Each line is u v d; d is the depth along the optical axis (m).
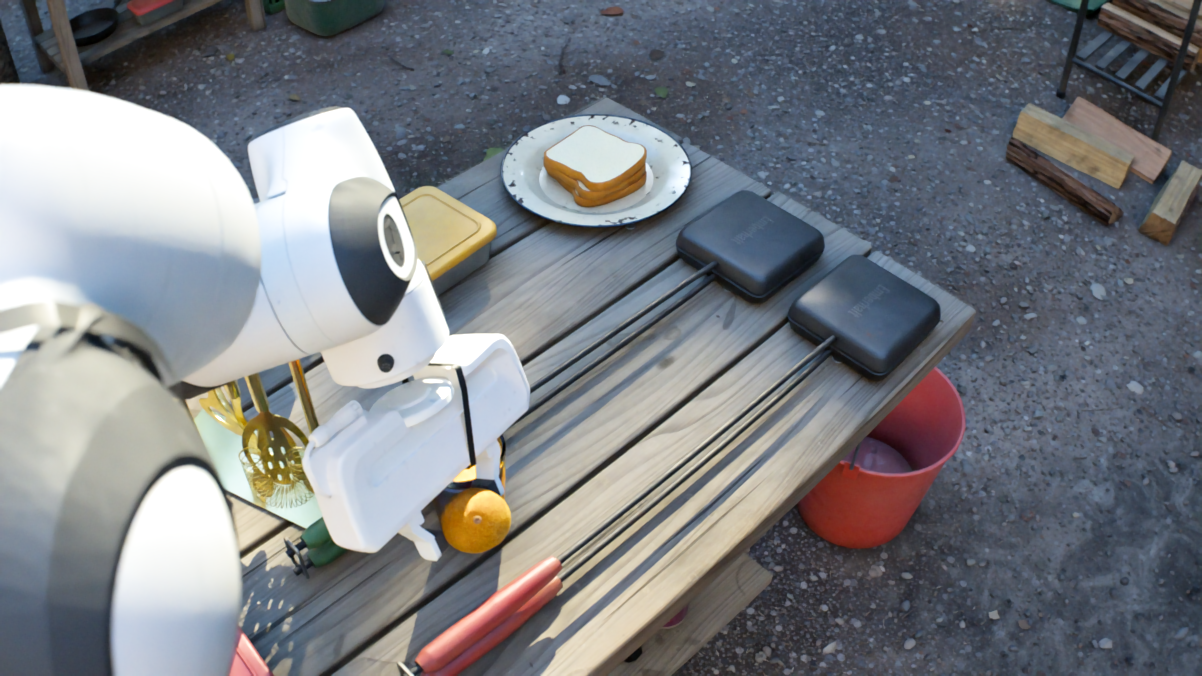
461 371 0.738
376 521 0.682
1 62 2.678
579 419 1.115
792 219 1.287
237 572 0.236
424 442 0.725
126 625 0.188
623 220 1.326
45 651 0.173
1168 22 2.858
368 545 0.676
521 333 1.208
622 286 1.264
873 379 1.138
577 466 1.069
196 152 0.346
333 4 3.149
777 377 1.155
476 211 1.287
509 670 0.900
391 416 0.700
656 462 1.072
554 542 1.002
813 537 1.868
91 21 3.088
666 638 1.375
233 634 0.228
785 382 1.150
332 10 3.160
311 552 0.964
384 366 0.669
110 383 0.217
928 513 1.902
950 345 1.214
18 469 0.185
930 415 1.836
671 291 1.197
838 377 1.154
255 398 0.908
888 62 3.107
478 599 0.955
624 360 1.176
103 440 0.200
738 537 1.003
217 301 0.348
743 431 1.085
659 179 1.407
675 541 1.001
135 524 0.197
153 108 2.964
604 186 1.348
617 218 1.331
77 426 0.199
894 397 1.141
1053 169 2.597
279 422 0.940
